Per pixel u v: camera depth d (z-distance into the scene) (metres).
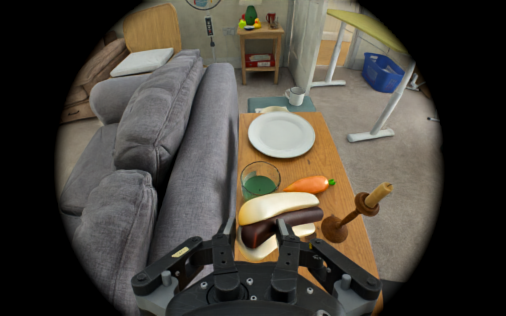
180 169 0.389
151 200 0.289
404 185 1.108
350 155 1.283
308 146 0.473
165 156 0.398
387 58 1.874
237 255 0.333
